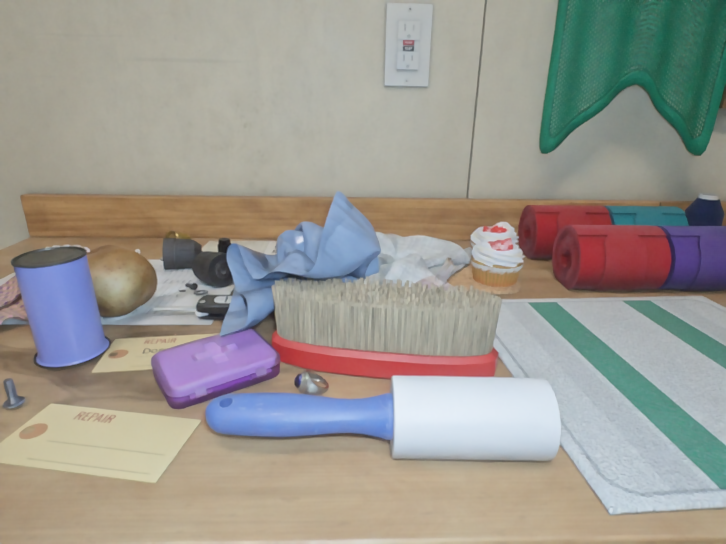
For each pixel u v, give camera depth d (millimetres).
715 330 479
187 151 751
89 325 405
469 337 376
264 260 468
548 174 782
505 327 477
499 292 568
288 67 712
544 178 784
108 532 248
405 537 249
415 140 756
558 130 694
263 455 305
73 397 360
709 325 490
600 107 684
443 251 657
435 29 700
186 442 315
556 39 657
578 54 664
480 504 270
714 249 560
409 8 684
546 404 283
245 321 405
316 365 395
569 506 270
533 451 282
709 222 736
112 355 420
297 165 764
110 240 762
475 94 734
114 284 448
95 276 444
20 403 345
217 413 293
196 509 263
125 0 675
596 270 558
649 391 373
